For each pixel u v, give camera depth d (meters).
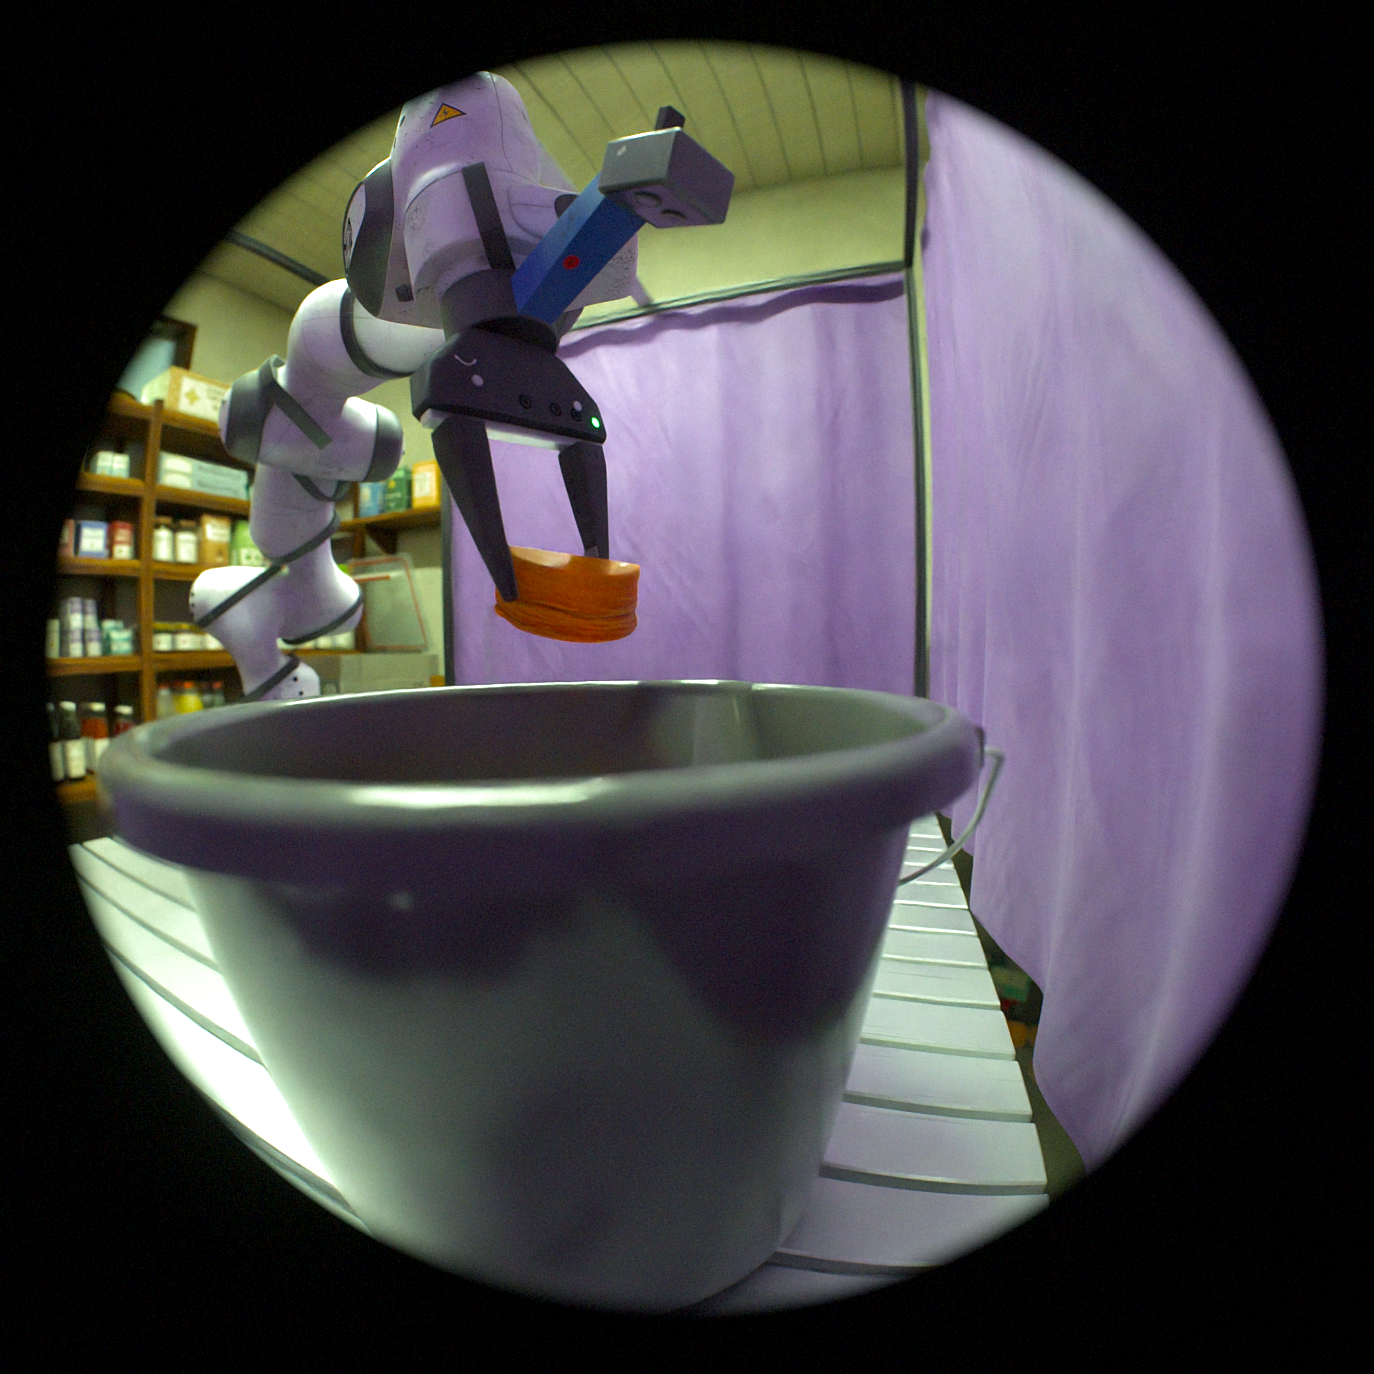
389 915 0.109
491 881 0.090
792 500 1.141
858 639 1.127
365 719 0.328
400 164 0.267
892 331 1.066
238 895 0.118
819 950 0.146
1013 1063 0.320
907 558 1.080
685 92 1.343
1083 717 0.283
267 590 0.777
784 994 0.141
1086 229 0.230
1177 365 0.189
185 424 1.609
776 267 1.765
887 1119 0.286
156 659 1.577
